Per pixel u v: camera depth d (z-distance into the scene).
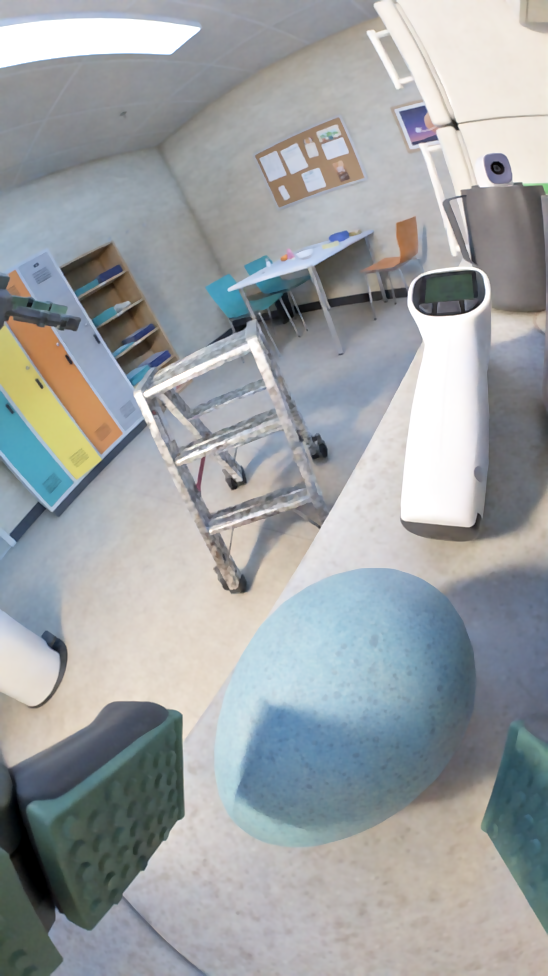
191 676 1.102
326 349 2.668
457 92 0.393
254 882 0.062
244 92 1.932
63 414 2.304
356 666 0.056
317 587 0.078
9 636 1.131
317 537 0.160
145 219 2.938
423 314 0.146
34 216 2.075
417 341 2.207
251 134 2.310
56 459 2.399
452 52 0.303
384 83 1.458
